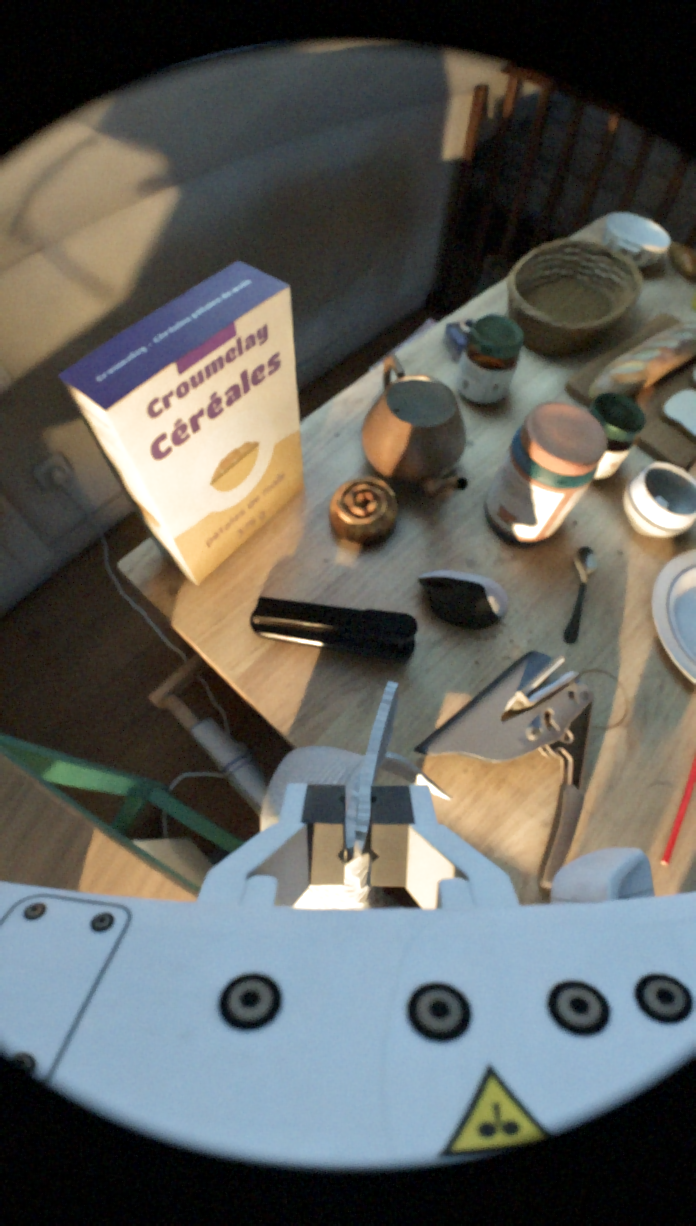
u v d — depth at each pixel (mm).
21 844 423
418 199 1512
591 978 59
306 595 573
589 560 602
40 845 424
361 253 1505
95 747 1208
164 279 1077
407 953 65
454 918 71
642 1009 54
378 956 65
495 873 89
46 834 428
